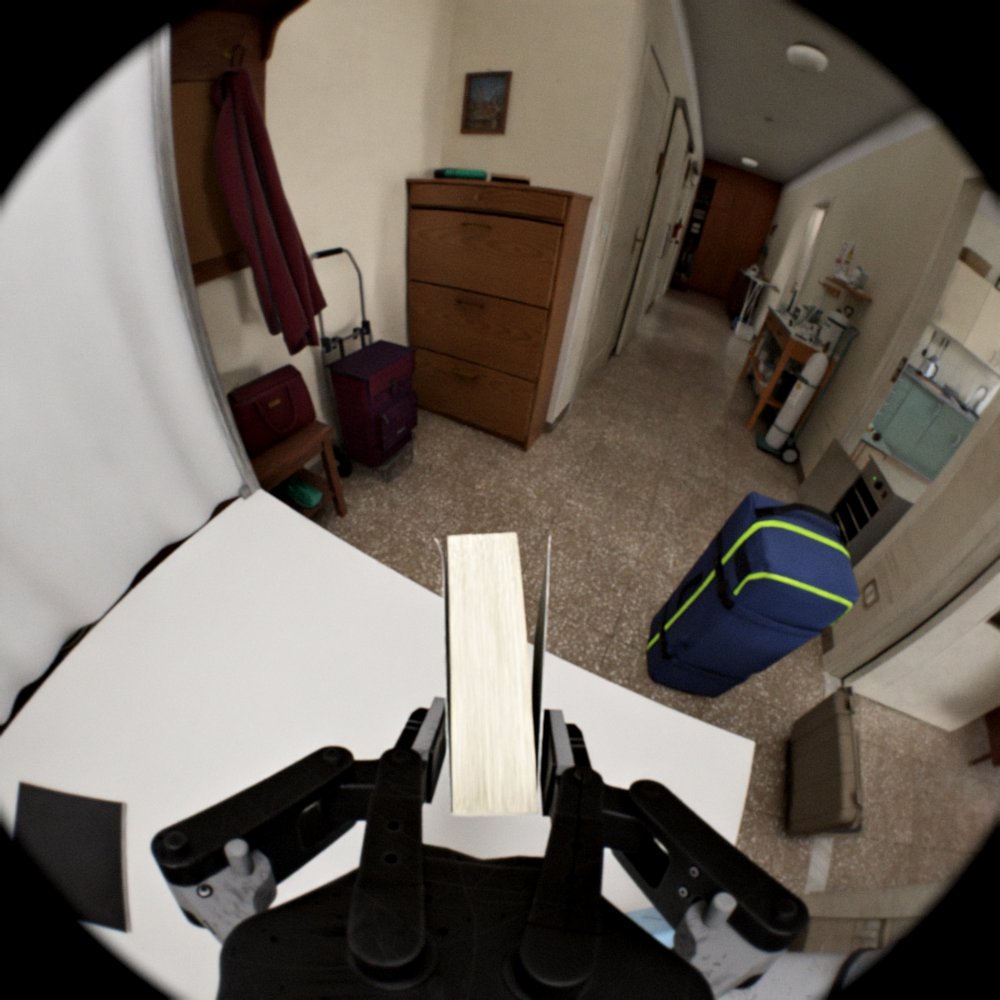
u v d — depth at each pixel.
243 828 0.054
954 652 0.773
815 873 0.665
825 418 2.004
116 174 0.217
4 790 0.177
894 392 2.475
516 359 1.647
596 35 0.773
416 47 0.859
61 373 0.282
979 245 1.418
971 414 2.262
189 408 0.487
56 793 0.216
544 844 0.333
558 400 2.004
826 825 0.580
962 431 2.192
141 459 0.433
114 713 0.331
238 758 0.347
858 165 1.685
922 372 2.352
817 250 2.671
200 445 0.535
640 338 3.646
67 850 0.175
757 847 0.768
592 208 1.293
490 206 1.243
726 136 3.405
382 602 0.532
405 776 0.085
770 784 0.912
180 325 0.408
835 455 1.635
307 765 0.081
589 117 1.038
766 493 2.011
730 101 2.224
